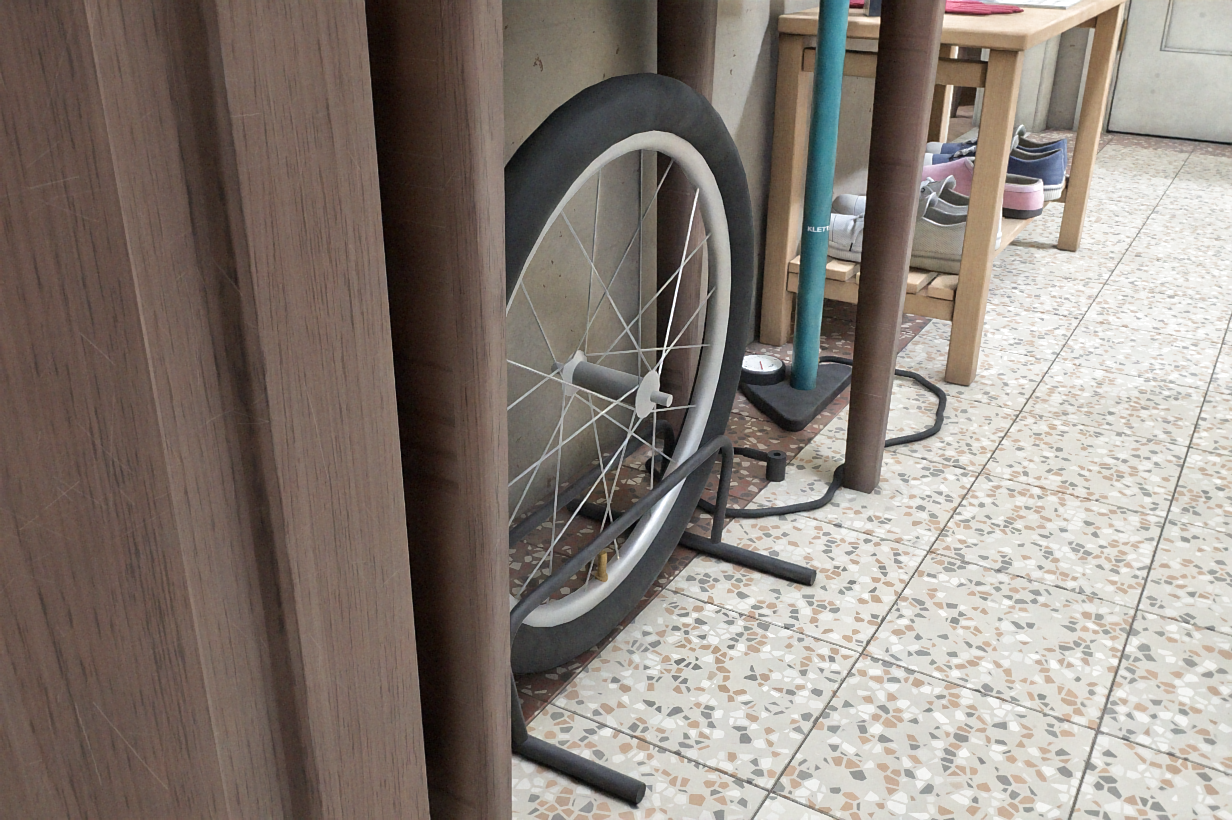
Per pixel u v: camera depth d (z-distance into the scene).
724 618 1.079
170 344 0.387
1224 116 2.977
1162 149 2.949
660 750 0.916
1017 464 1.365
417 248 0.534
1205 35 2.943
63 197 0.339
